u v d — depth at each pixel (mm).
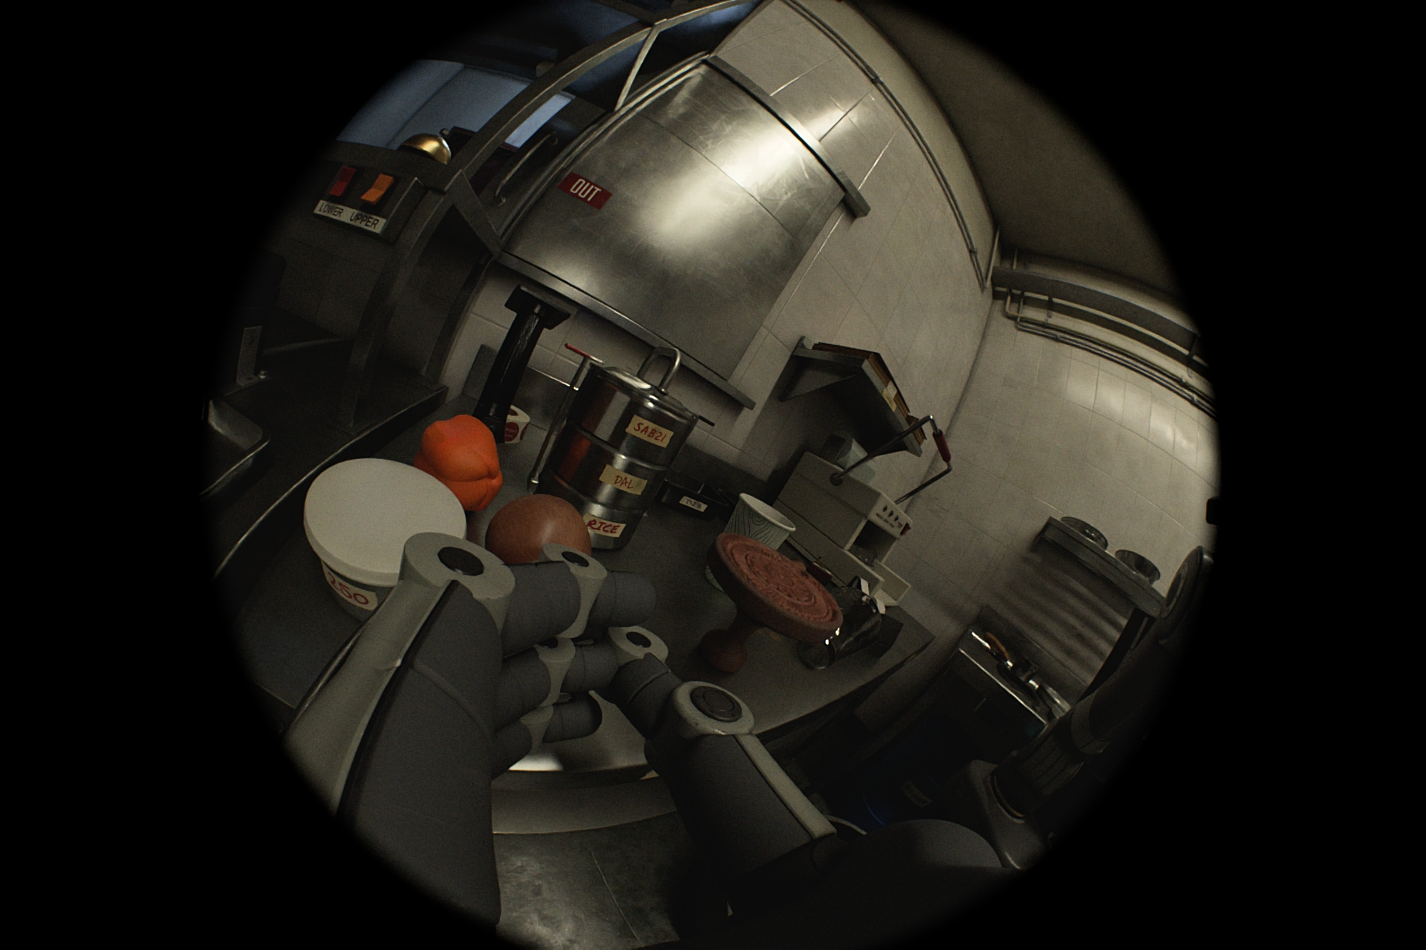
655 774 129
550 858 255
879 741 633
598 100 225
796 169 493
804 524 741
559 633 67
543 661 69
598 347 553
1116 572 409
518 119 116
